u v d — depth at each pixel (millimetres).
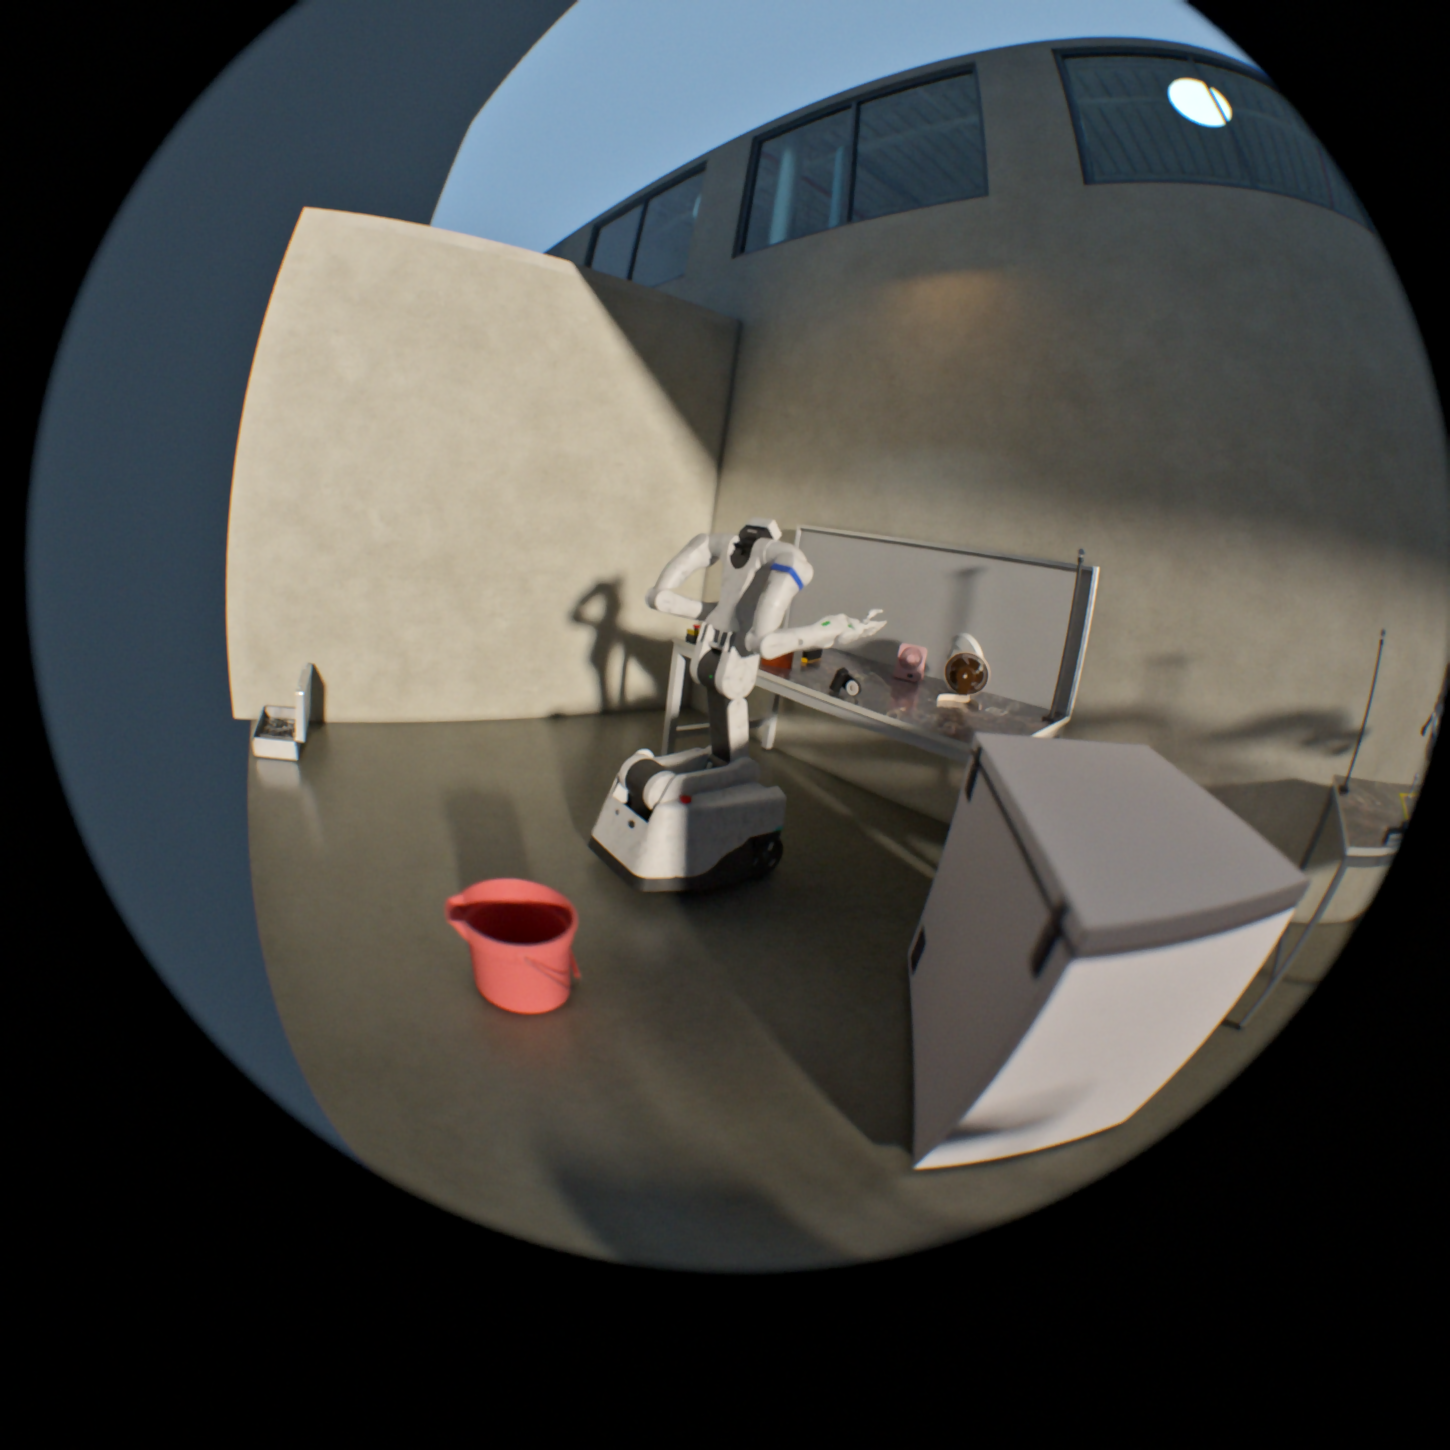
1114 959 618
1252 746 1699
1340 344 1312
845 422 3493
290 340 2318
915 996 1381
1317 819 1312
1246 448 1814
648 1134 833
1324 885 1117
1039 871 884
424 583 3064
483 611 3321
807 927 1867
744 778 2265
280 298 2212
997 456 2772
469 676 3300
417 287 2747
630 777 2075
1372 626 1246
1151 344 2145
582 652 3787
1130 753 1443
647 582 4042
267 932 1041
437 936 1421
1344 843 755
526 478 3393
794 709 3651
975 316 2859
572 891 1890
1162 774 1257
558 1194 530
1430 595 872
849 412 3474
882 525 3269
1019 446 2683
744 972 1579
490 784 2587
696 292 4676
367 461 2754
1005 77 2531
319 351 2451
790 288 3882
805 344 3758
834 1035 1287
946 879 1508
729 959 1641
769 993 1480
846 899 2074
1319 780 1365
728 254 4407
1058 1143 631
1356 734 1236
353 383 2623
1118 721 2223
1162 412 2129
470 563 3235
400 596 2977
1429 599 879
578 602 3727
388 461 2835
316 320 2396
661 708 4245
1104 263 2284
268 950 965
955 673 2476
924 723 2116
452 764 2691
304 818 1765
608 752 3285
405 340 2773
